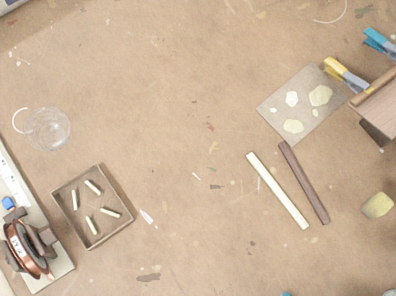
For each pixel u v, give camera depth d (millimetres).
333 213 753
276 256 740
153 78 803
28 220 744
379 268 734
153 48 815
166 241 747
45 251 678
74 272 739
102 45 817
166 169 771
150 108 792
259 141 778
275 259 739
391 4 827
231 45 814
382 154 771
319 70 801
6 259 685
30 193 753
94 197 761
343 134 779
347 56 808
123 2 834
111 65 809
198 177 767
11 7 804
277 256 740
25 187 755
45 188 767
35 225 742
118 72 806
